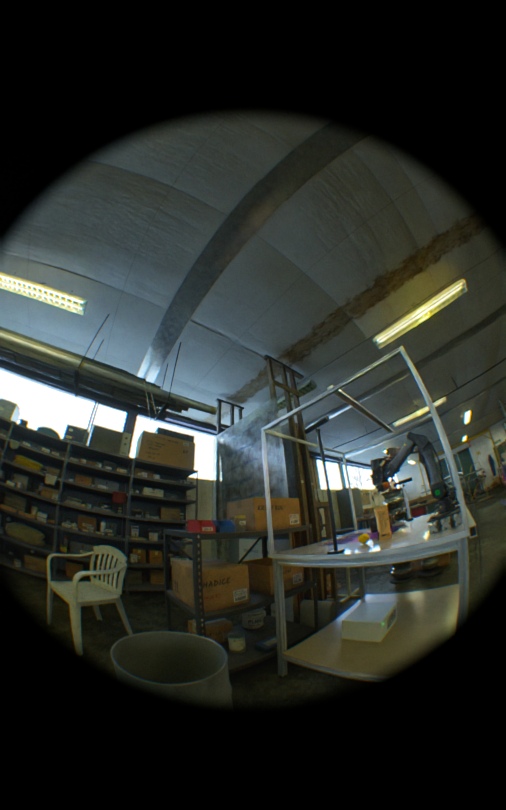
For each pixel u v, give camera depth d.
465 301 1.804
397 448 1.258
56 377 1.713
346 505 5.928
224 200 1.219
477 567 0.942
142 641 0.444
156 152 0.716
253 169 0.976
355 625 0.696
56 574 1.436
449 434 6.882
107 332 2.289
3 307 1.403
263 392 3.680
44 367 1.552
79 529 2.006
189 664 0.445
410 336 2.525
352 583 2.121
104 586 1.078
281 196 1.188
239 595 0.952
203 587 0.865
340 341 2.694
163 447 3.143
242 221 1.398
